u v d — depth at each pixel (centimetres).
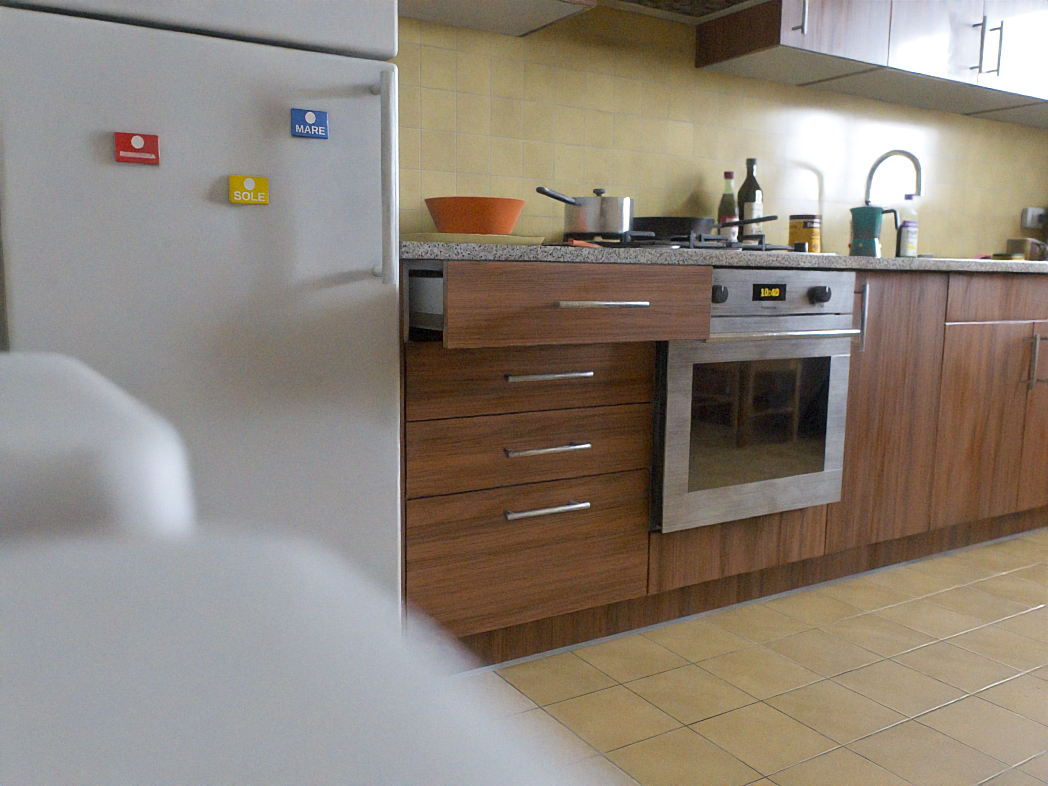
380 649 13.3
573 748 160.2
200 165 135.5
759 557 221.5
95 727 10.9
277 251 143.2
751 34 245.1
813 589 243.5
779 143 286.9
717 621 220.0
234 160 138.0
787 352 211.6
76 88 125.6
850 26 250.1
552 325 160.2
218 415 141.5
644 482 198.7
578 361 185.1
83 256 128.7
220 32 135.7
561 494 187.1
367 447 155.6
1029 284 269.2
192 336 138.0
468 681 12.9
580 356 185.2
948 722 171.3
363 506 156.6
